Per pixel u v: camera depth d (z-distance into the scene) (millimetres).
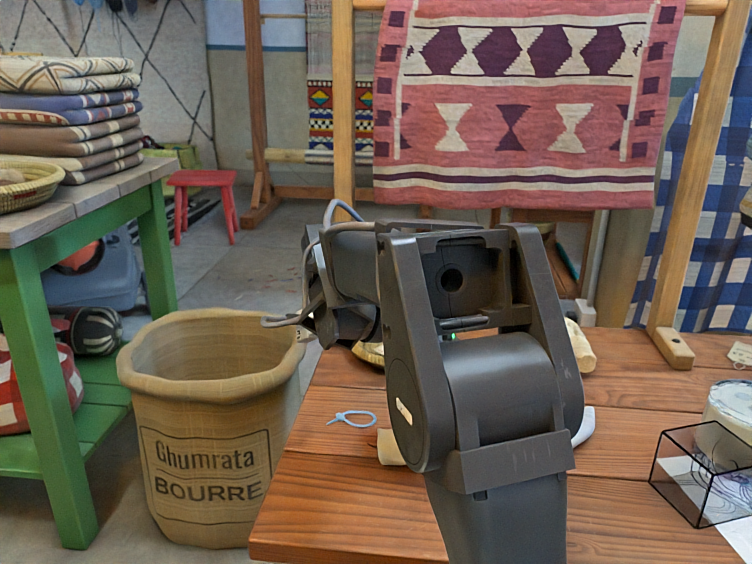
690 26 1006
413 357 272
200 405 1070
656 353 980
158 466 1154
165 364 1298
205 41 3866
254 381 1054
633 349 991
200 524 1179
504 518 270
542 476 275
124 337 2076
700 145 887
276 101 3971
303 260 592
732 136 1004
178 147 3882
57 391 1088
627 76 853
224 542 1208
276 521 625
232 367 1373
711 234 1061
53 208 1016
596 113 881
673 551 597
